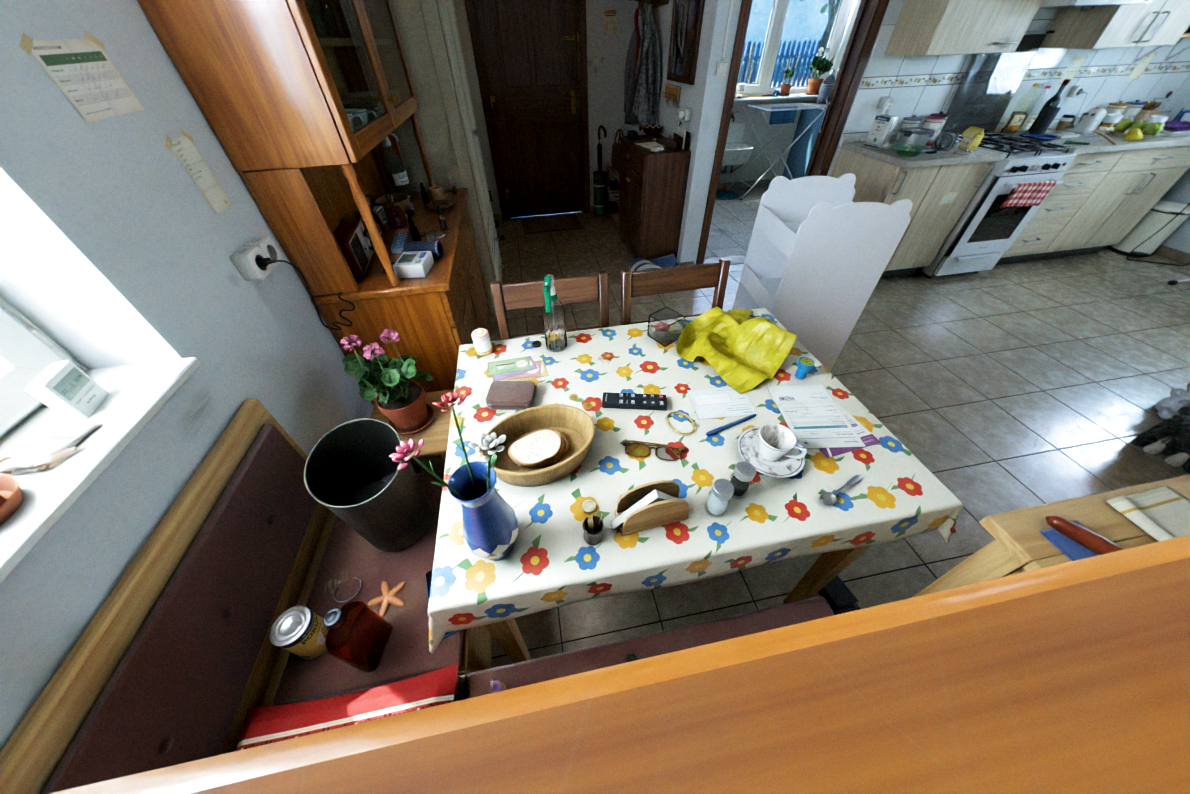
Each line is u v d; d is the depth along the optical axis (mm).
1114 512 736
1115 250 3219
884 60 2434
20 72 573
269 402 991
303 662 831
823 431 898
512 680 799
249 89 890
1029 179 2470
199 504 723
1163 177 2745
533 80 3442
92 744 504
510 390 990
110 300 673
